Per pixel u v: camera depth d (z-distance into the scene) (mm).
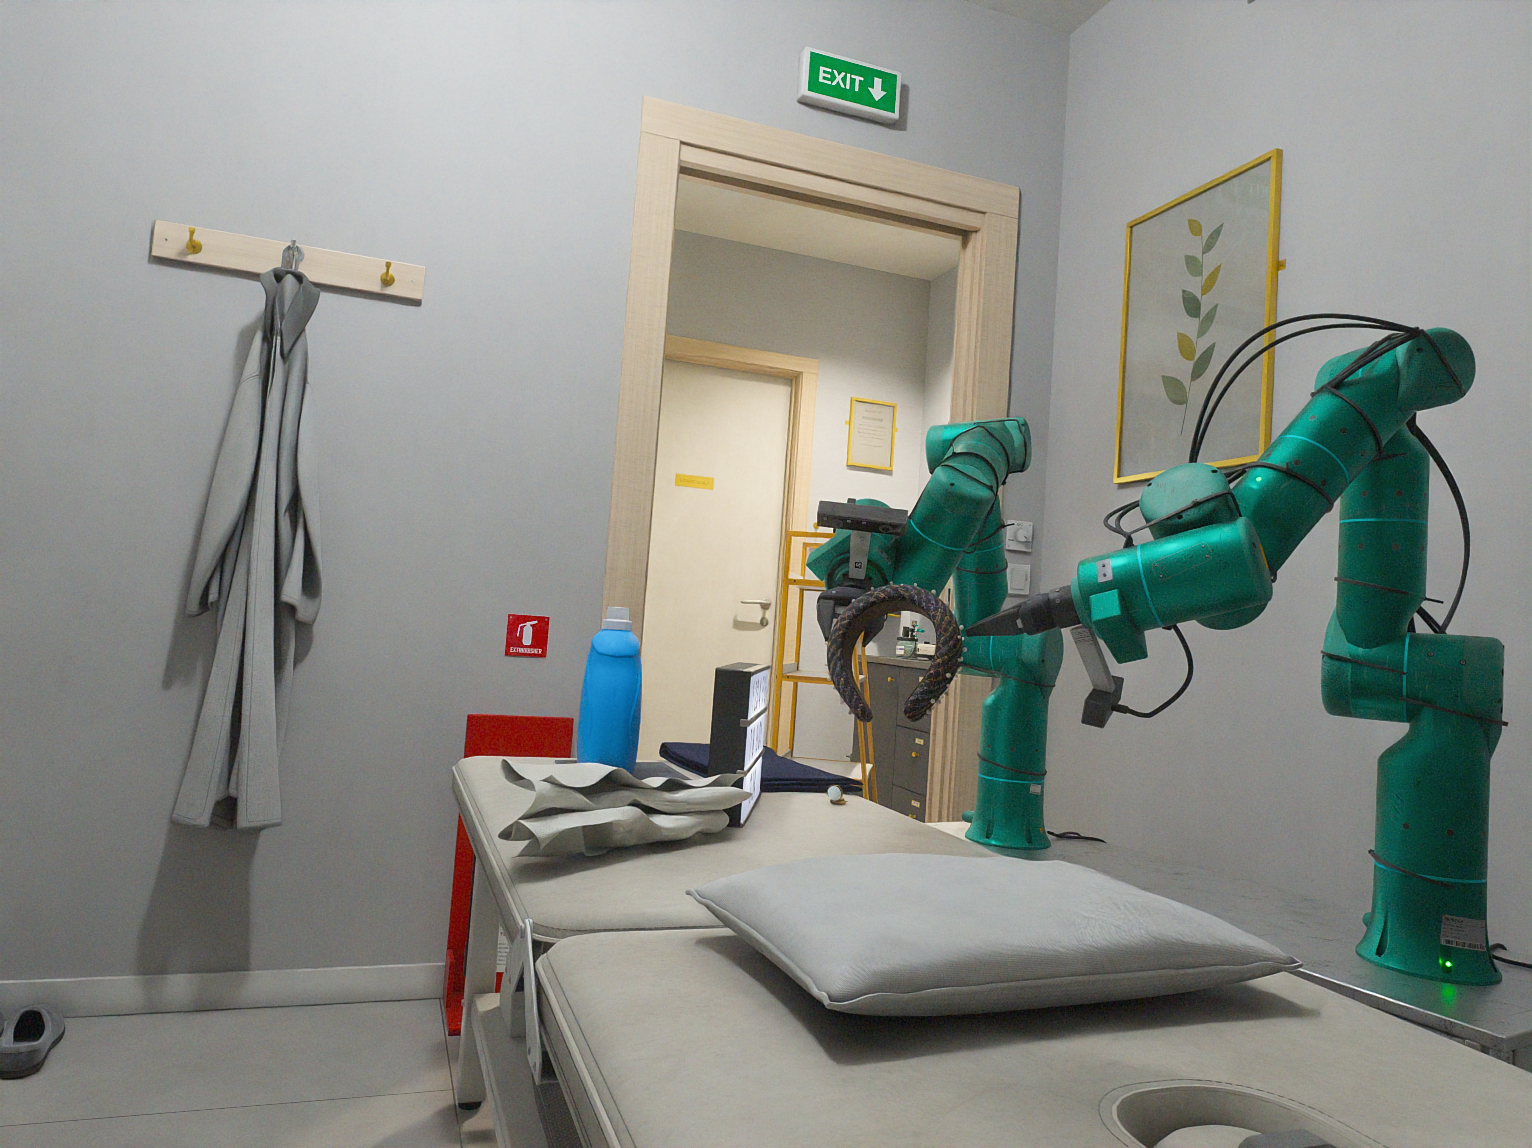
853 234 4629
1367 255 2106
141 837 2248
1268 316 2308
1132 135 2839
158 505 2281
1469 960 1285
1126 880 1722
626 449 2630
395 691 2435
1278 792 2195
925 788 3967
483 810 1547
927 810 3001
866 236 4642
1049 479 3058
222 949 2294
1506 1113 688
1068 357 3023
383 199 2463
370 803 2408
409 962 2425
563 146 2615
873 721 4426
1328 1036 807
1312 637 2149
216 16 2354
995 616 1273
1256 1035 799
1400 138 2059
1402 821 1334
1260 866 2222
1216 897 1645
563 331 2599
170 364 2298
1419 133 2020
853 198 2888
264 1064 2035
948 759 2940
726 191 4265
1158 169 2726
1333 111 2217
